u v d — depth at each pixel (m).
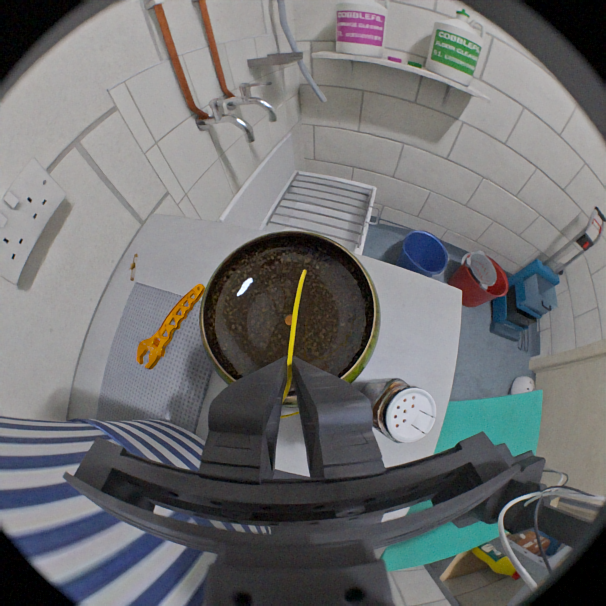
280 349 0.225
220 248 0.296
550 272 0.677
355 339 0.217
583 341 0.493
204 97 0.297
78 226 0.196
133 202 0.288
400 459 0.189
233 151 0.496
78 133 0.118
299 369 0.110
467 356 1.048
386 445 0.197
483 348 1.053
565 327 0.678
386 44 0.333
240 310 0.240
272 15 0.230
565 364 0.635
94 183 0.193
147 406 0.218
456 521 0.210
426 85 0.437
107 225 0.252
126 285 0.288
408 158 0.811
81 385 0.228
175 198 0.384
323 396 0.075
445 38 0.173
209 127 0.368
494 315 1.072
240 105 0.414
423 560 0.182
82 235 0.209
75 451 0.059
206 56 0.216
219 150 0.443
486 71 0.237
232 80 0.329
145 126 0.223
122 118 0.173
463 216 0.957
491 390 0.954
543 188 0.485
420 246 1.157
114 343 0.251
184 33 0.130
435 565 0.309
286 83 0.534
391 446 0.196
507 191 0.655
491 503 0.166
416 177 0.892
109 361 0.241
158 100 0.209
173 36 0.121
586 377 0.429
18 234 0.087
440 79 0.316
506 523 0.111
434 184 0.876
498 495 0.169
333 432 0.064
